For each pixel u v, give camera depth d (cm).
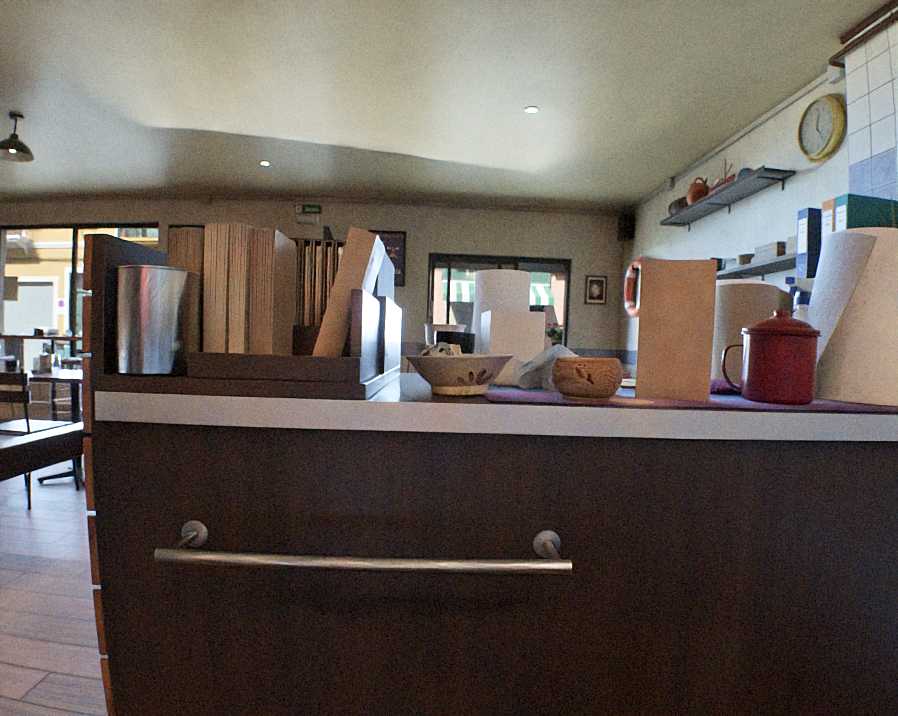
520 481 63.5
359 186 525.4
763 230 323.0
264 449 61.9
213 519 62.1
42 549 230.6
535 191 522.4
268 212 567.2
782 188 301.5
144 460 61.3
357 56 276.9
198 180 508.4
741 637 66.3
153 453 61.3
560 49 263.5
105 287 60.3
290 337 77.9
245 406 60.0
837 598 66.7
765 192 320.1
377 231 571.9
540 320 92.6
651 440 64.0
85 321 60.3
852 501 65.9
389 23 245.0
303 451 62.1
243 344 68.2
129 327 59.0
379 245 72.7
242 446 61.7
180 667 63.1
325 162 454.9
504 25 244.2
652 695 66.2
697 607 65.7
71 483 340.7
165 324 60.2
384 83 308.4
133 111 340.7
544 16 235.0
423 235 576.6
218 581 62.6
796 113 285.7
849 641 67.3
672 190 460.3
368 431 62.3
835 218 200.8
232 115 354.3
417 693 64.7
